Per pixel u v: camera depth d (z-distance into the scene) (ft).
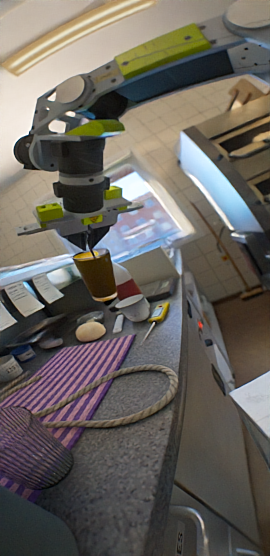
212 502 0.347
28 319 3.221
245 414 0.577
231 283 6.224
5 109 4.662
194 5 2.197
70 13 2.165
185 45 0.330
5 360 1.661
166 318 1.642
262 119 2.826
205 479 0.457
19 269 2.193
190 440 0.633
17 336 2.619
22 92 4.261
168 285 2.378
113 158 7.075
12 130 5.706
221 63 0.378
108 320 2.264
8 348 2.287
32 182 8.456
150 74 0.461
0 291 1.806
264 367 2.683
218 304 6.421
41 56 3.110
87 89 0.550
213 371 1.681
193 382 1.128
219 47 0.301
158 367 0.929
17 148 0.889
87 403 0.823
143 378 0.919
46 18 2.170
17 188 8.770
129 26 2.793
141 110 6.472
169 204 6.942
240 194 3.171
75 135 0.685
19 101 4.564
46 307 3.527
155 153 6.586
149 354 1.164
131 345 1.401
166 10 2.351
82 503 0.236
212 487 0.433
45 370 1.421
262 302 5.018
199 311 3.041
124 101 0.663
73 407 0.816
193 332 1.917
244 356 3.306
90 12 2.174
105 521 0.170
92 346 1.630
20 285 1.989
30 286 2.162
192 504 0.297
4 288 1.802
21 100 4.554
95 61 3.869
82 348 1.662
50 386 1.126
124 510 0.196
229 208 4.283
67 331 2.295
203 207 6.300
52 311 3.658
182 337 1.230
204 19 2.660
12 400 1.035
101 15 2.264
